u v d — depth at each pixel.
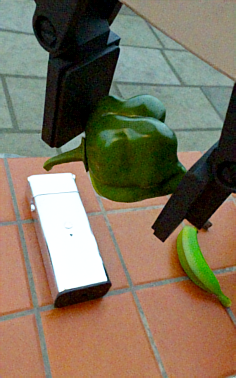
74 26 0.114
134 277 0.398
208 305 0.402
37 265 0.375
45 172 0.460
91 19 0.123
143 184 0.134
